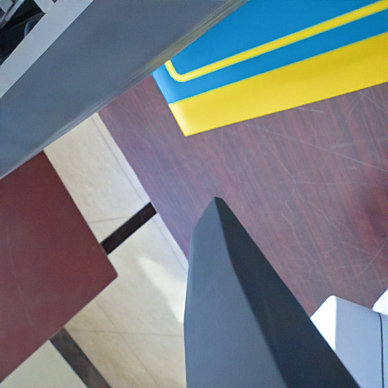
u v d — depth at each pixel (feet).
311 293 1.330
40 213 2.321
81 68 0.440
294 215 1.198
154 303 6.452
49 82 0.459
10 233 2.234
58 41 0.416
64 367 8.086
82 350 8.370
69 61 0.431
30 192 2.280
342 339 0.848
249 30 0.971
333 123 1.008
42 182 2.315
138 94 1.201
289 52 0.959
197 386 0.221
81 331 7.954
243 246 0.217
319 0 0.877
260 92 1.040
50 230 2.361
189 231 1.412
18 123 0.528
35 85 0.465
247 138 1.129
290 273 1.323
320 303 1.337
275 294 0.195
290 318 0.185
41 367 7.769
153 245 5.727
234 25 0.979
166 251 5.680
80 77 0.453
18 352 2.305
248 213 1.265
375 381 0.810
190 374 0.230
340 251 1.198
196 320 0.230
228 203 1.277
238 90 1.062
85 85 0.464
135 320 6.942
